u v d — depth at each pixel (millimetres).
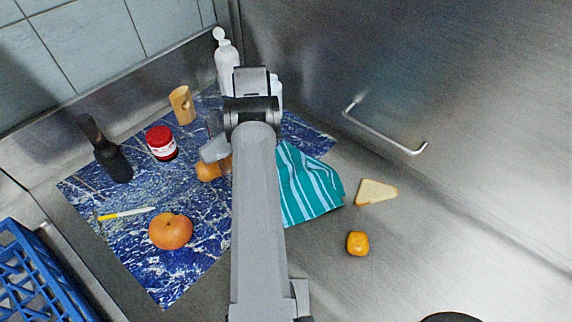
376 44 661
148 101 935
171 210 771
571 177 565
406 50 625
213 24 982
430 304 646
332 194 787
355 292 659
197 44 961
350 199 793
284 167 825
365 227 747
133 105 903
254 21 869
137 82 874
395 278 677
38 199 788
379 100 746
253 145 360
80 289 660
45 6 649
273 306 243
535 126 552
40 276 675
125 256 701
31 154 760
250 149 356
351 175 837
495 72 542
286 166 829
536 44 480
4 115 696
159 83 931
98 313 632
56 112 753
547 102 518
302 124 947
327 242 724
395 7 587
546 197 618
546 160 575
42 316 594
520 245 723
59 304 642
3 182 745
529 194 638
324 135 921
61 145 804
